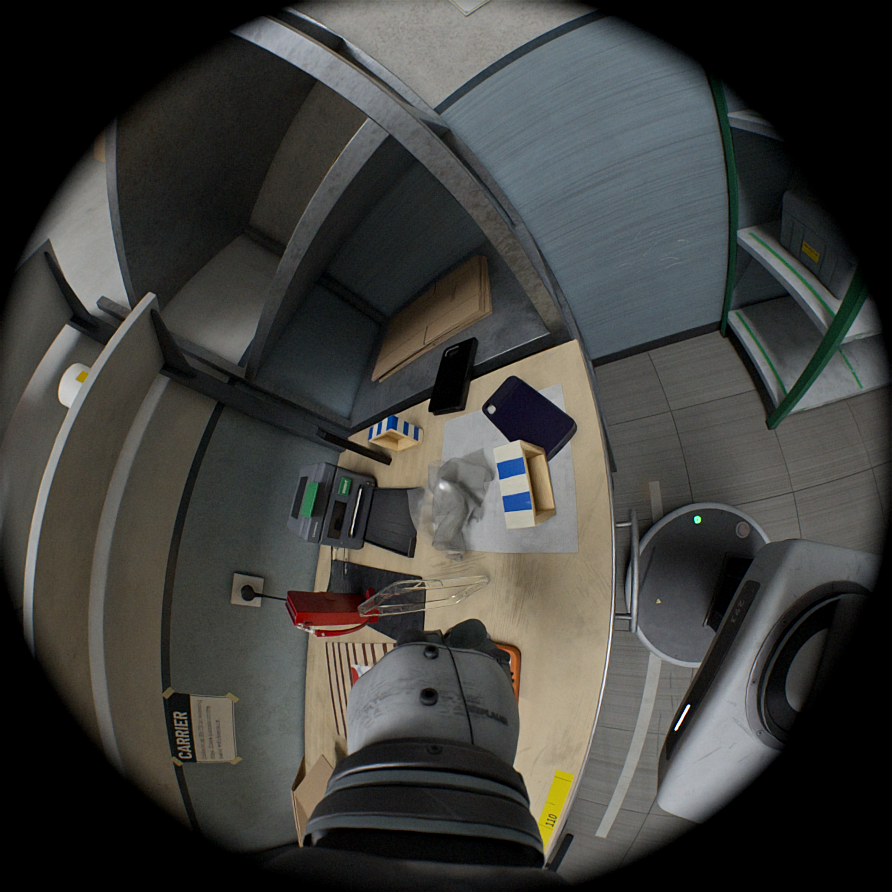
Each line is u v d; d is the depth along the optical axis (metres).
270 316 0.356
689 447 0.698
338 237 0.446
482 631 0.110
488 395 0.402
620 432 0.945
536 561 0.251
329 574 0.564
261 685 0.389
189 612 0.336
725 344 0.628
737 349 0.580
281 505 0.607
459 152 0.382
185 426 0.434
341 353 0.858
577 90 0.173
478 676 0.066
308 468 0.515
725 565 0.362
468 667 0.070
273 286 0.298
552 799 0.086
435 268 0.786
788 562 0.059
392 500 0.476
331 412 0.749
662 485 0.744
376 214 0.593
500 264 0.535
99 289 0.204
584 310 0.842
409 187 0.509
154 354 0.301
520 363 0.377
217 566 0.430
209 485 0.464
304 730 0.401
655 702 0.402
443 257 0.741
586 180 0.399
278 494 0.607
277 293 0.311
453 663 0.071
